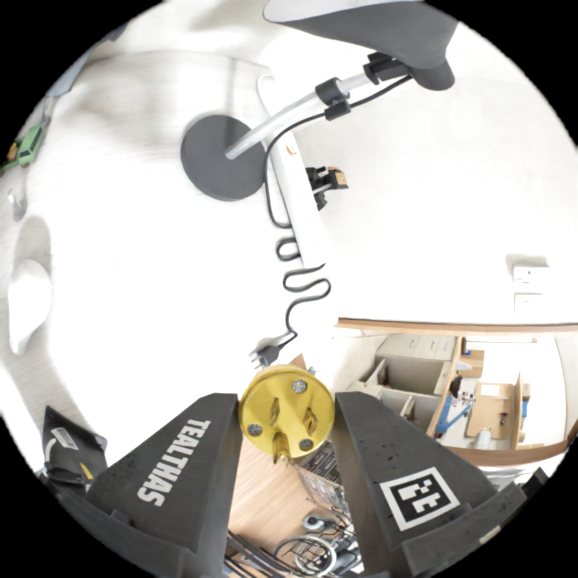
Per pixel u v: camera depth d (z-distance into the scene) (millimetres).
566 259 347
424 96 491
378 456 55
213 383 296
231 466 66
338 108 172
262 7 152
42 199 130
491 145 427
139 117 204
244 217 335
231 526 1001
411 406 1504
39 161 110
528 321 512
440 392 1461
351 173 785
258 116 346
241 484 1112
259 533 1156
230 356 318
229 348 317
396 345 2261
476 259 604
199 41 212
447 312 729
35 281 108
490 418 1429
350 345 1927
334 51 328
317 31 68
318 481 1211
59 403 142
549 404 1030
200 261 288
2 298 91
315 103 186
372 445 60
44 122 83
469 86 363
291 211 386
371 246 847
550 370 1370
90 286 188
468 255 619
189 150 250
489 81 291
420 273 756
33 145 78
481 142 447
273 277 376
